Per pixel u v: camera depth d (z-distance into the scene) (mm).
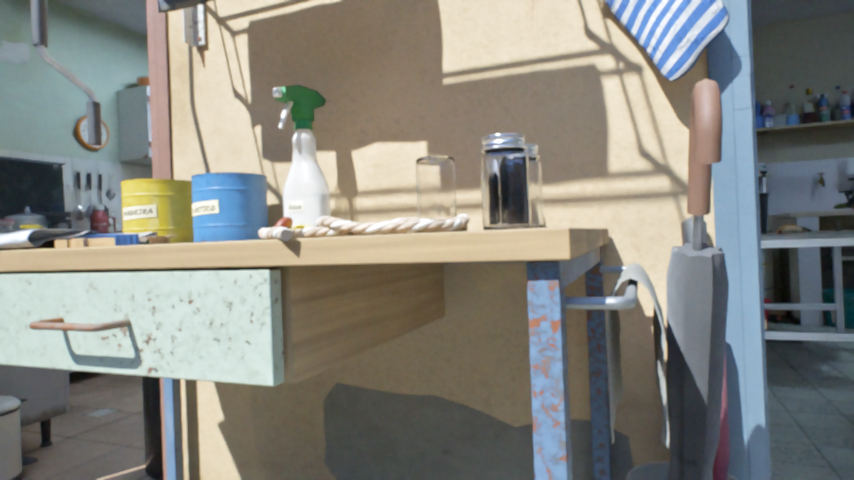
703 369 582
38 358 601
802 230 3377
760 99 4804
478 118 913
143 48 4457
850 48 4557
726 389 724
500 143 584
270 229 490
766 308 3891
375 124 986
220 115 1122
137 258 539
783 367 2991
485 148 593
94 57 4051
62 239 694
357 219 1002
